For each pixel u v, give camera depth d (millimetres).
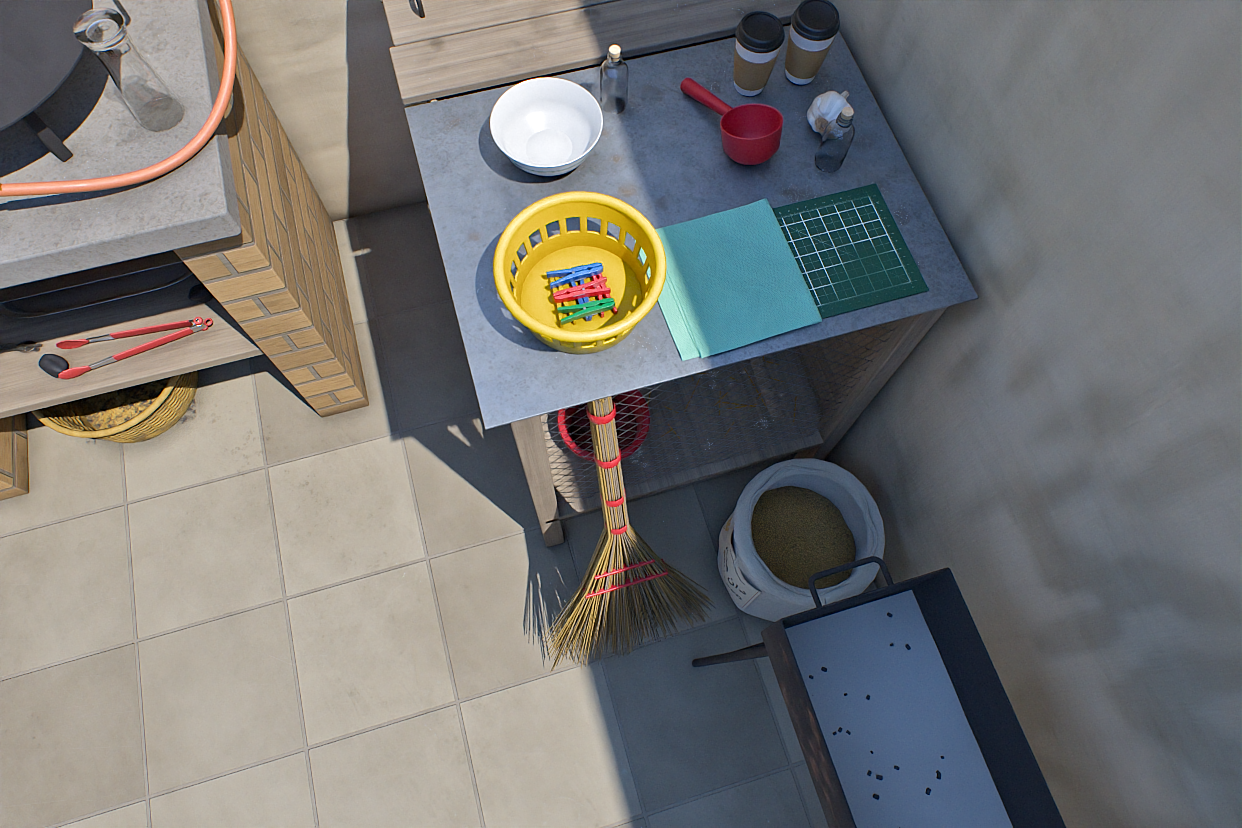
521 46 1186
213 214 1116
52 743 1576
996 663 1305
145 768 1562
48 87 1041
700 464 1579
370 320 1930
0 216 1105
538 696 1623
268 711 1604
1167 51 722
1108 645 1019
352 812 1540
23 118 1059
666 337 1028
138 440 1778
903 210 1106
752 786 1569
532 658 1650
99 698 1608
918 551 1475
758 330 1025
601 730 1601
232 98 1342
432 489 1778
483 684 1629
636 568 1402
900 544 1543
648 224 983
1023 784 976
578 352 1005
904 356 1254
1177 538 860
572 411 1595
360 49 1596
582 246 1070
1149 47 739
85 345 1536
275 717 1600
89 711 1599
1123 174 804
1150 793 1015
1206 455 796
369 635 1661
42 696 1608
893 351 1220
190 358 1530
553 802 1552
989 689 996
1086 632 1055
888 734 1061
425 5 1213
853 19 1217
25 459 1776
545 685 1631
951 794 1035
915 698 1078
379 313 1938
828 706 1071
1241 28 653
